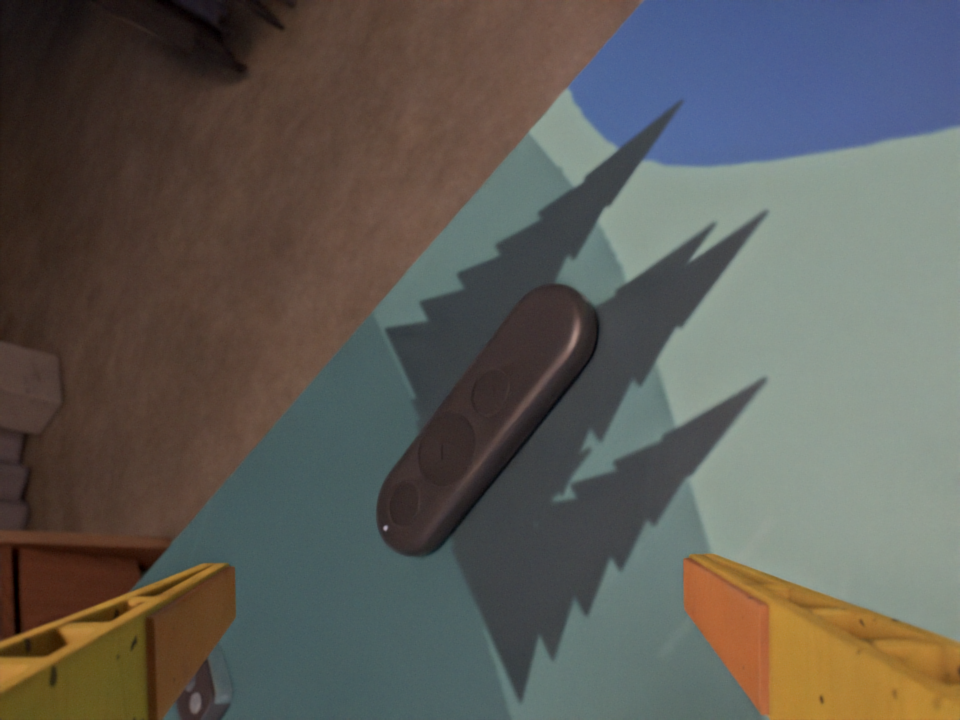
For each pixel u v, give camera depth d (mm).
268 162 2433
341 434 395
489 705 294
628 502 279
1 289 4003
